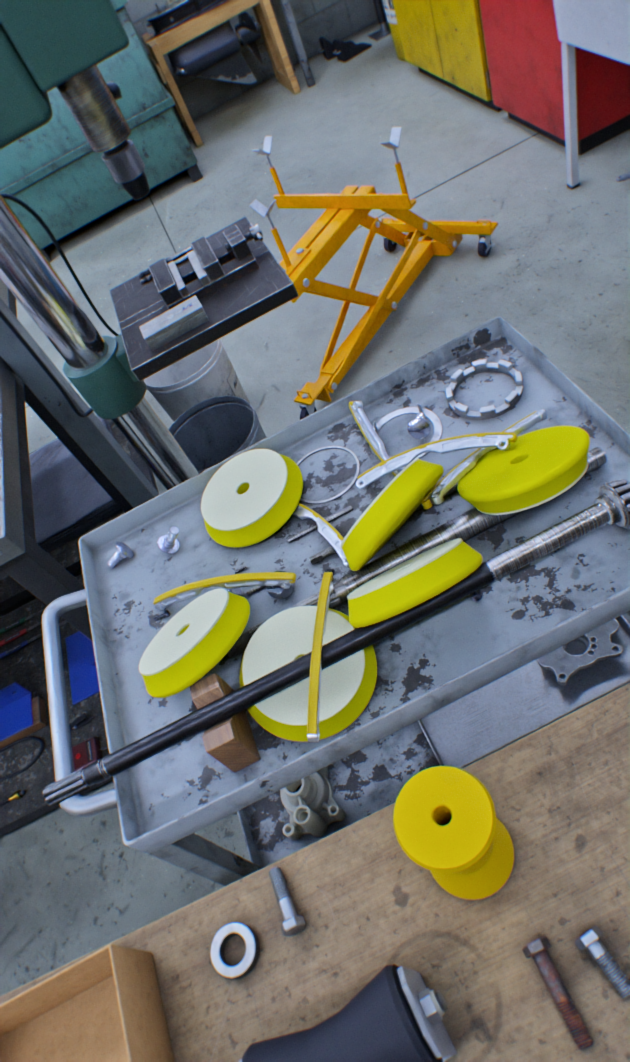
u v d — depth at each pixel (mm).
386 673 719
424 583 627
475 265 2493
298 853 640
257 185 3507
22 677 1861
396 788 993
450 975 543
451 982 540
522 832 587
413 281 2496
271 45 4098
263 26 4017
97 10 781
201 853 755
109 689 808
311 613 736
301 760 661
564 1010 496
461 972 542
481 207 2702
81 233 3926
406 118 3393
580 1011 502
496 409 873
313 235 2057
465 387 926
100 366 1116
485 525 764
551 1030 501
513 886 565
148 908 1515
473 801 492
